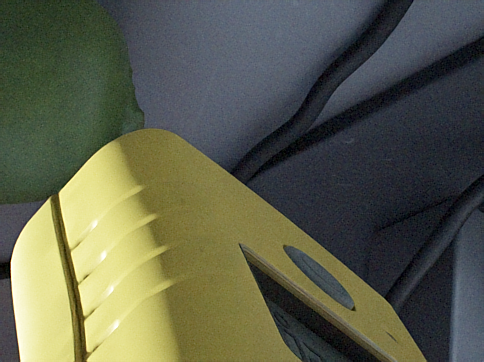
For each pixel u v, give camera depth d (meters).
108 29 0.289
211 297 0.122
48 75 0.275
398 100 0.319
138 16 0.318
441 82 0.310
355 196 0.354
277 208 0.365
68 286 0.146
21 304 0.155
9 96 0.272
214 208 0.147
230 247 0.137
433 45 0.310
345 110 0.336
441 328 0.320
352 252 0.378
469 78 0.307
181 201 0.146
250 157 0.343
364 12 0.305
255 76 0.330
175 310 0.121
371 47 0.305
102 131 0.289
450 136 0.326
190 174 0.155
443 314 0.322
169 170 0.154
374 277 0.354
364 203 0.357
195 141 0.358
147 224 0.143
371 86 0.326
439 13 0.301
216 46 0.323
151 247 0.137
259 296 0.128
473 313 0.325
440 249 0.324
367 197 0.354
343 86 0.328
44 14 0.278
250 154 0.342
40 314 0.147
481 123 0.320
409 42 0.311
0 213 0.405
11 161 0.281
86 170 0.166
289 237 0.170
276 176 0.352
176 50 0.327
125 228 0.145
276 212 0.178
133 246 0.140
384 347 0.156
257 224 0.160
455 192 0.346
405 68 0.319
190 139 0.357
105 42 0.286
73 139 0.283
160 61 0.331
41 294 0.150
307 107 0.325
